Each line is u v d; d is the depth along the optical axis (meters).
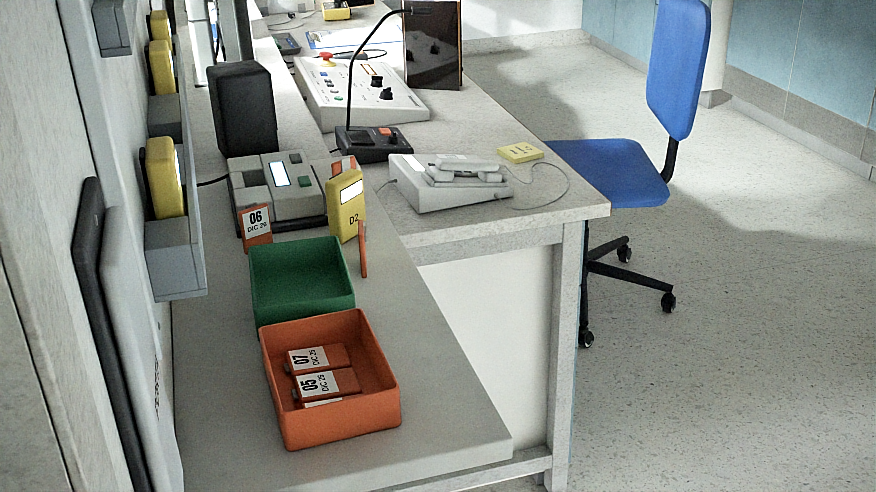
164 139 0.697
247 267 1.076
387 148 1.859
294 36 2.799
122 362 0.473
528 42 5.466
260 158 1.284
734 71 4.185
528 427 1.947
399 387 0.848
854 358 2.450
